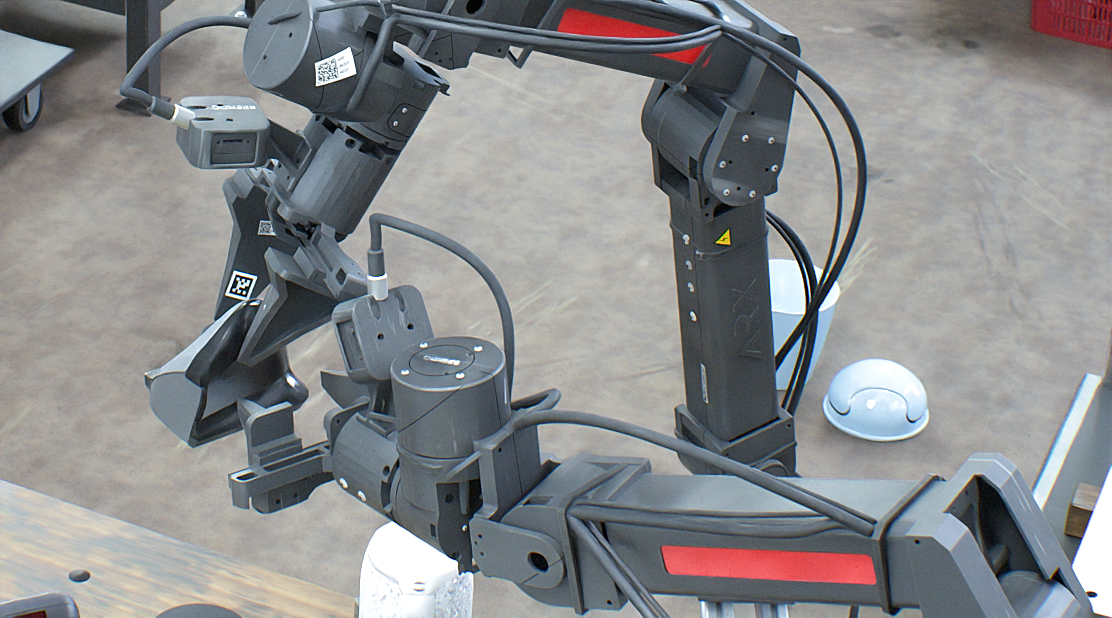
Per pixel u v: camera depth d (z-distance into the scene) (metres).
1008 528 1.377
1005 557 1.376
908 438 3.654
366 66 1.610
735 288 1.838
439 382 1.478
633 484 1.463
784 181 4.279
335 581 3.348
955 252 4.097
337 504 3.491
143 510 3.465
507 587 3.346
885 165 4.334
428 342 1.523
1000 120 4.482
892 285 4.008
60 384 3.714
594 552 1.417
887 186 4.274
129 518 3.449
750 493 1.413
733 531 1.366
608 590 1.448
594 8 1.688
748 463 1.904
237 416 1.699
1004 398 3.745
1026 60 4.682
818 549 1.365
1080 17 4.730
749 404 1.889
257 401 1.713
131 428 3.627
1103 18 4.813
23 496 2.092
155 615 1.968
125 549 2.037
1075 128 4.463
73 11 4.739
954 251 4.100
